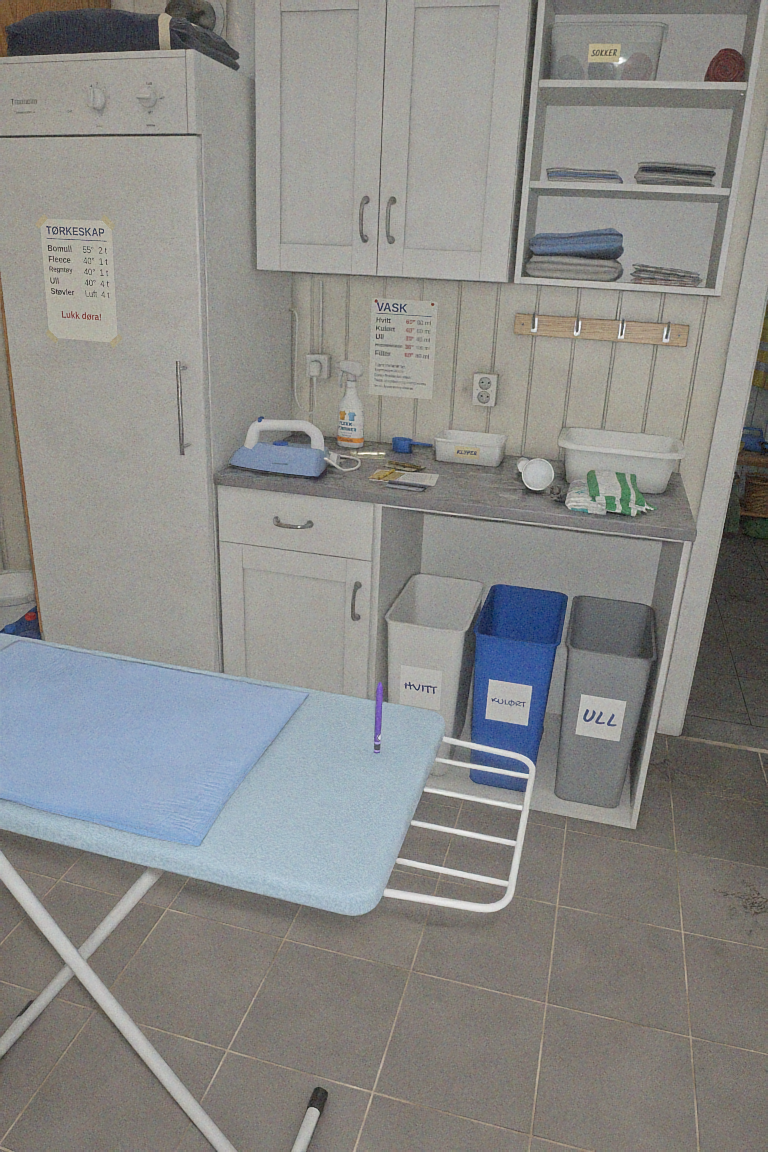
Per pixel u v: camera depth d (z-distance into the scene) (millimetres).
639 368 2360
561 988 1738
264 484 2141
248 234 2187
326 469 2268
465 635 2269
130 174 1924
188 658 2378
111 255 2007
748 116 1841
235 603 2317
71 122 1916
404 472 2272
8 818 875
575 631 2522
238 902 1933
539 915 1937
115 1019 1192
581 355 2390
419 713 1110
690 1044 1618
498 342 2439
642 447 2350
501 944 1848
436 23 1914
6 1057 1519
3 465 3067
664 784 2459
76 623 2443
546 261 2072
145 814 874
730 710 2896
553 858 2129
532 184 2022
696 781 2480
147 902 1918
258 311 2319
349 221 2128
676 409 2373
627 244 2236
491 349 2452
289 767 979
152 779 936
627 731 2199
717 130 2085
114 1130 1401
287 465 2165
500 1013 1673
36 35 1891
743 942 1877
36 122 1938
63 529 2336
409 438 2533
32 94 1917
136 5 2366
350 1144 1402
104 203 1966
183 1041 1576
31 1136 1381
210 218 1975
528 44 1905
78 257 2032
